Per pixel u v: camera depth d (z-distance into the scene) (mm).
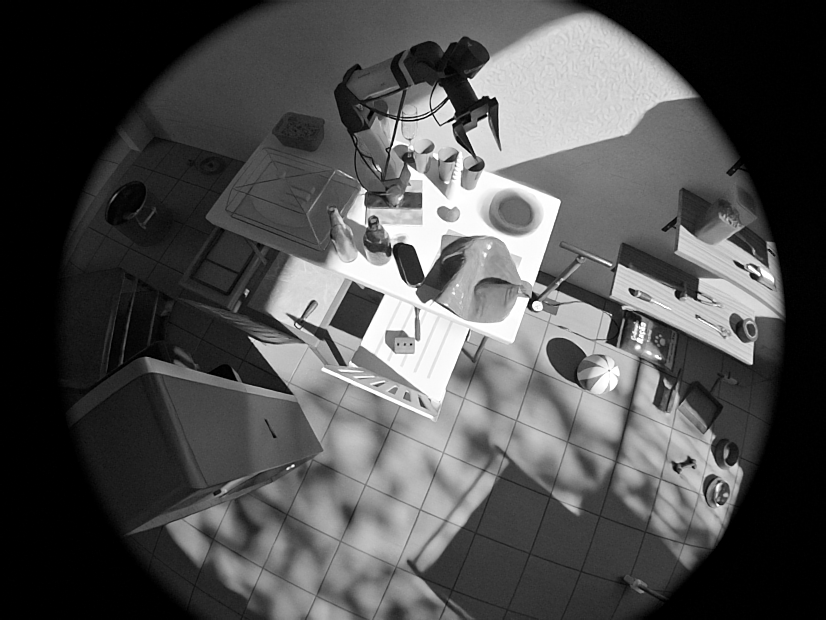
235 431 880
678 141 895
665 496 1565
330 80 1242
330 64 1166
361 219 1127
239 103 1555
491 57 930
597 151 1078
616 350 1790
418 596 1418
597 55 785
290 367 1712
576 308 1855
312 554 1458
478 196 1169
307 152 1210
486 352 1766
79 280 1353
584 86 892
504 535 1508
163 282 1831
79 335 1274
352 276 1069
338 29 1008
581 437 1650
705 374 1763
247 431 949
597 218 1364
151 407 625
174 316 1772
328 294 1374
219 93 1522
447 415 1665
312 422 1636
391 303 1373
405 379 1283
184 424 673
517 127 1133
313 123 1256
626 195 1188
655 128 900
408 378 1285
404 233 1116
